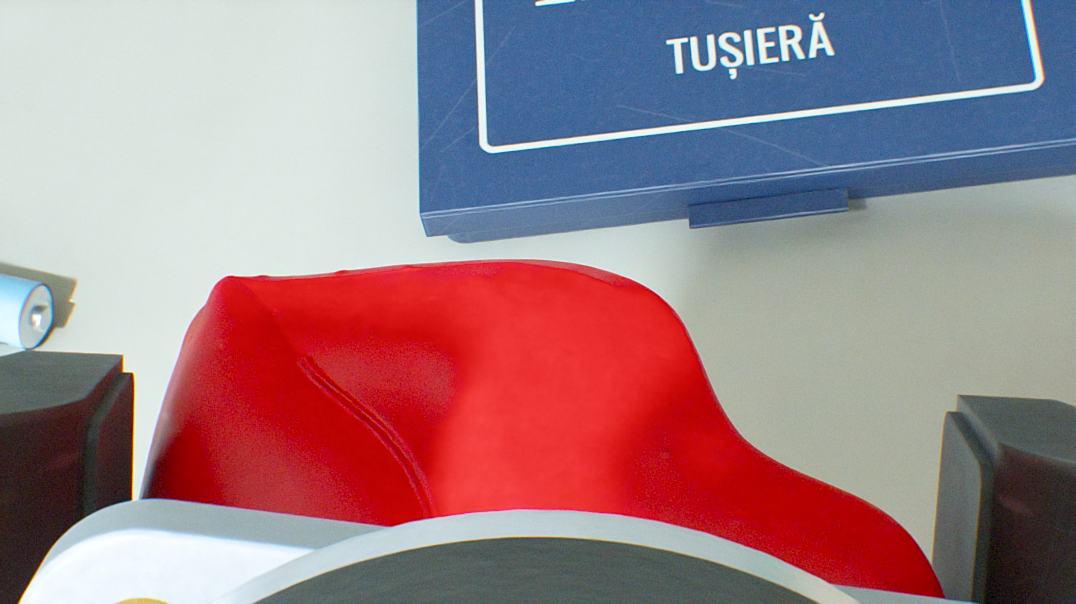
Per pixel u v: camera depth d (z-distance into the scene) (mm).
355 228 407
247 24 434
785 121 391
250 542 128
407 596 112
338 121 419
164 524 128
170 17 437
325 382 215
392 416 212
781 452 374
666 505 203
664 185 388
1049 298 382
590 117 397
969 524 208
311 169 415
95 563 128
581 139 394
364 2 433
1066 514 197
